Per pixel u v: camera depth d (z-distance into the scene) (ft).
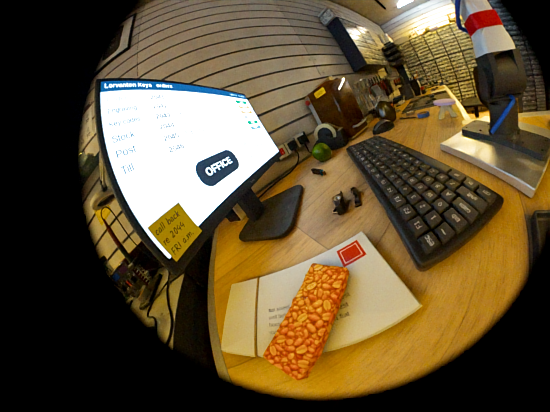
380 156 0.960
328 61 2.819
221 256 0.741
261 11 1.749
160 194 0.307
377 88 1.784
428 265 0.238
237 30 1.531
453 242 0.235
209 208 0.526
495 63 0.164
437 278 0.208
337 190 0.980
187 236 0.343
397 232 0.431
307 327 0.184
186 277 0.424
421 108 1.805
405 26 5.225
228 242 0.906
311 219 0.804
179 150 0.476
